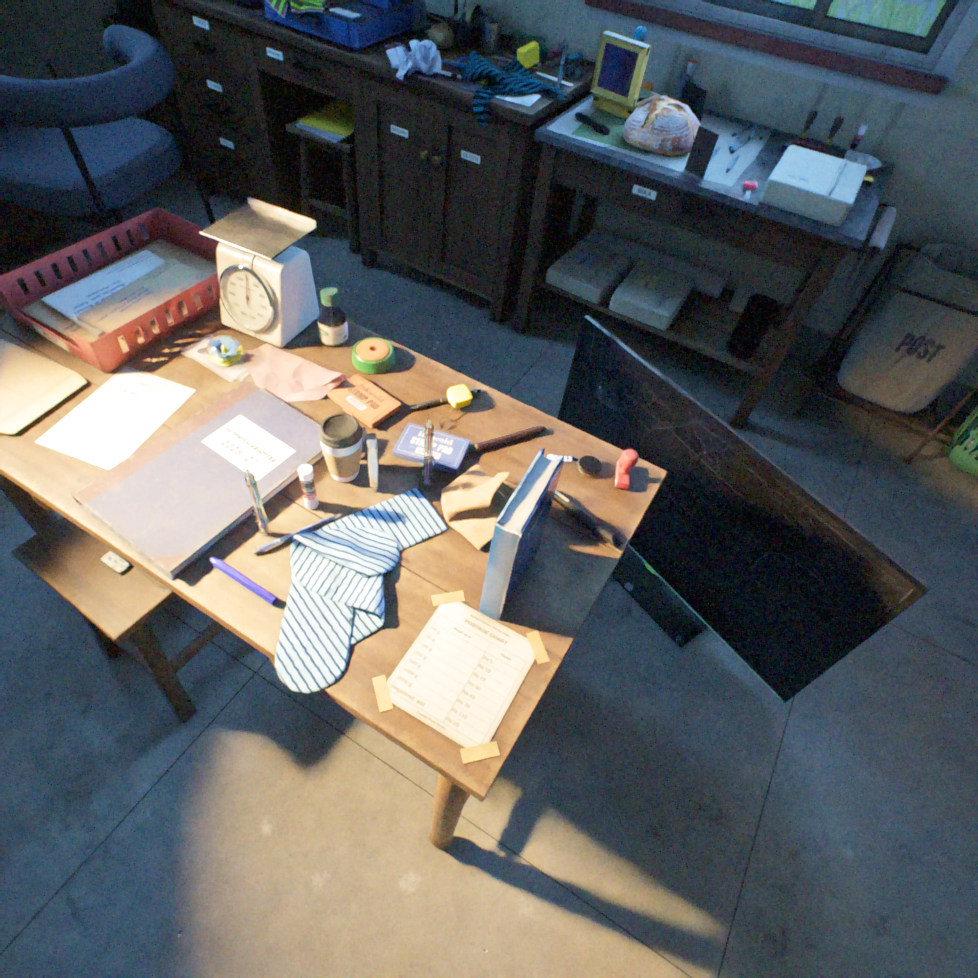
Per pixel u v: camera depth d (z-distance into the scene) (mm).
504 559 762
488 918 1290
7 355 1111
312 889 1294
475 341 2482
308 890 1293
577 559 953
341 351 1208
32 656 1546
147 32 2715
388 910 1283
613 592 1811
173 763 1421
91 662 1549
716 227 1889
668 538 1706
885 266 2172
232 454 995
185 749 1442
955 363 2034
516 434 1091
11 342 1143
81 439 1014
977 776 1569
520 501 751
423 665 825
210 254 1344
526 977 1235
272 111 2525
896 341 2069
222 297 1169
